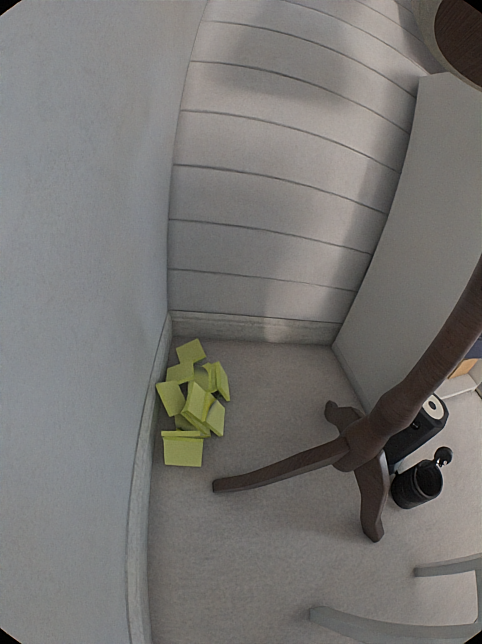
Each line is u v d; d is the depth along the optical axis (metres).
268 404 0.565
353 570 0.224
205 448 0.439
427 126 0.296
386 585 0.174
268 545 0.282
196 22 0.172
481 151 0.184
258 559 0.257
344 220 0.551
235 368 0.652
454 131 0.227
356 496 0.369
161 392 0.440
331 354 0.777
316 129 0.397
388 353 0.518
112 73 0.091
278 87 0.328
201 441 0.384
